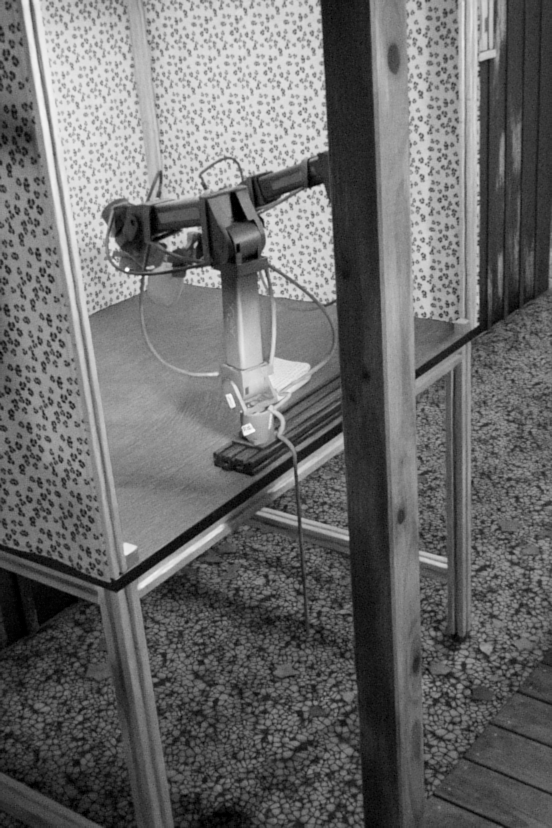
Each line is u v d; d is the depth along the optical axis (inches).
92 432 60.70
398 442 68.36
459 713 103.17
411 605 74.48
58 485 63.97
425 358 93.58
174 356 98.78
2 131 55.02
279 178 86.78
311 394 85.46
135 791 73.32
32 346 60.42
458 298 100.08
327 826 91.43
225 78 105.90
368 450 68.58
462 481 104.98
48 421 62.14
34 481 65.42
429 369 93.63
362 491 70.23
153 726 71.28
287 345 99.16
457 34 90.45
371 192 61.15
